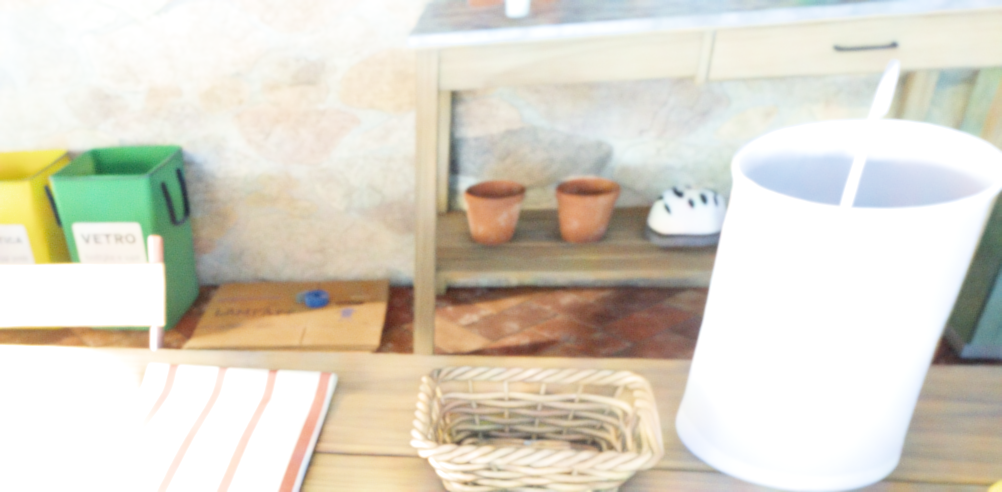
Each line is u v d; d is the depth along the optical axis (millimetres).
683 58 1957
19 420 994
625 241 2438
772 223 668
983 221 1998
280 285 3030
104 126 2959
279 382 979
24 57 2880
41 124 3006
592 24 1930
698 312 2647
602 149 2620
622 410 807
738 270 716
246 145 2879
